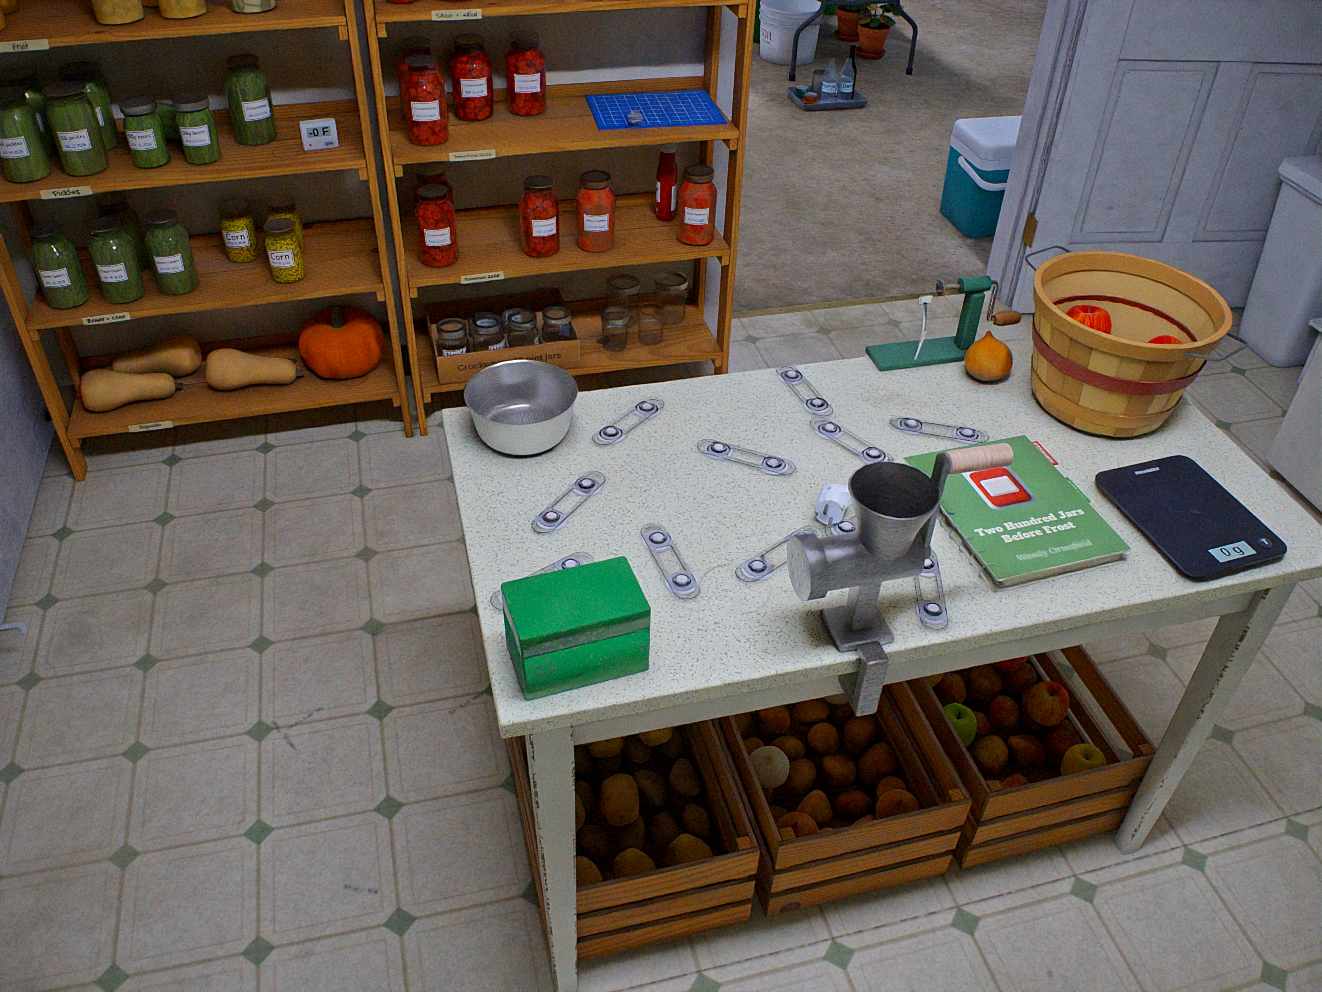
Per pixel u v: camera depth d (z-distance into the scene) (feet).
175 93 7.867
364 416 9.371
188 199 8.380
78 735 6.686
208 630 7.408
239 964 5.598
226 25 6.793
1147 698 7.182
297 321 9.274
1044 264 5.327
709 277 10.029
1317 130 10.077
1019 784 6.272
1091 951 5.791
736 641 4.174
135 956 5.602
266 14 6.951
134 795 6.369
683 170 9.330
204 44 7.712
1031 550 4.509
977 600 4.381
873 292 11.323
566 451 5.058
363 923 5.808
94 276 8.196
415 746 6.725
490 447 5.064
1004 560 4.457
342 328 8.722
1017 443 5.084
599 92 8.665
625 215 9.211
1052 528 4.621
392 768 6.592
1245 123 9.926
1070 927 5.899
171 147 7.686
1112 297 5.536
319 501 8.489
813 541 3.857
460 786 6.510
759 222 12.509
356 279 8.243
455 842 6.214
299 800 6.392
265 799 6.387
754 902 5.981
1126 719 6.175
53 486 8.532
